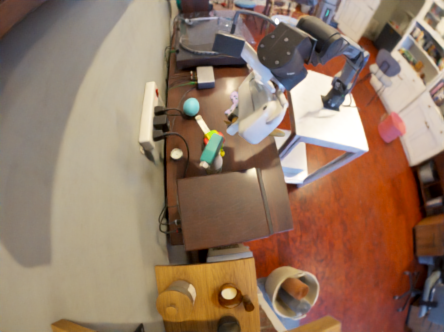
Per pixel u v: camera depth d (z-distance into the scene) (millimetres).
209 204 312
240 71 715
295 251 1167
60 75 144
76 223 174
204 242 290
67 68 155
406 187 1287
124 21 300
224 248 1016
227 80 694
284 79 245
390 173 1352
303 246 1176
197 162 573
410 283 807
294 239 1198
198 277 406
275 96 249
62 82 151
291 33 164
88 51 194
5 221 71
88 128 220
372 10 1336
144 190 446
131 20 340
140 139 430
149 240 424
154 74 608
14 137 88
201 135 605
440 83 612
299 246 1178
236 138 600
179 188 322
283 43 176
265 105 235
